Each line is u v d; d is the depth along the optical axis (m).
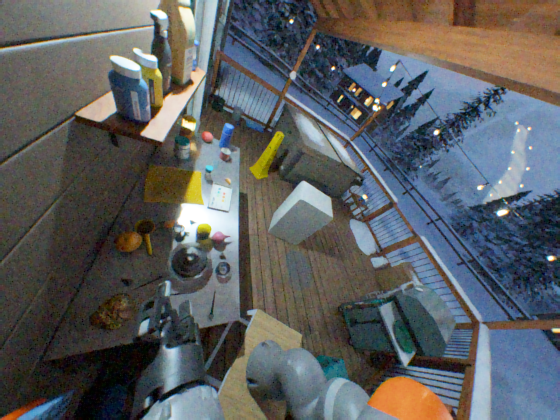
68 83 0.313
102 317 0.439
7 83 0.218
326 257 2.572
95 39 0.350
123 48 0.452
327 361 1.353
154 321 0.176
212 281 0.709
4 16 0.198
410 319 1.342
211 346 1.161
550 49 0.573
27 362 0.327
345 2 1.763
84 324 0.432
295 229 2.020
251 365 0.686
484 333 1.853
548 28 0.646
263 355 0.694
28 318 0.317
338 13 2.181
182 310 0.280
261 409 0.639
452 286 2.485
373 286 2.836
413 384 0.258
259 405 0.643
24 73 0.236
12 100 0.229
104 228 0.560
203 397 0.145
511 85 0.679
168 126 0.495
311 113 4.014
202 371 0.177
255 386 0.629
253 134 3.658
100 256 0.537
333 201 3.959
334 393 0.360
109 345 0.437
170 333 0.194
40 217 0.314
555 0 0.579
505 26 0.770
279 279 1.857
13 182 0.253
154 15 0.402
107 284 0.508
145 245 0.638
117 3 0.385
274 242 2.147
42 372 0.370
